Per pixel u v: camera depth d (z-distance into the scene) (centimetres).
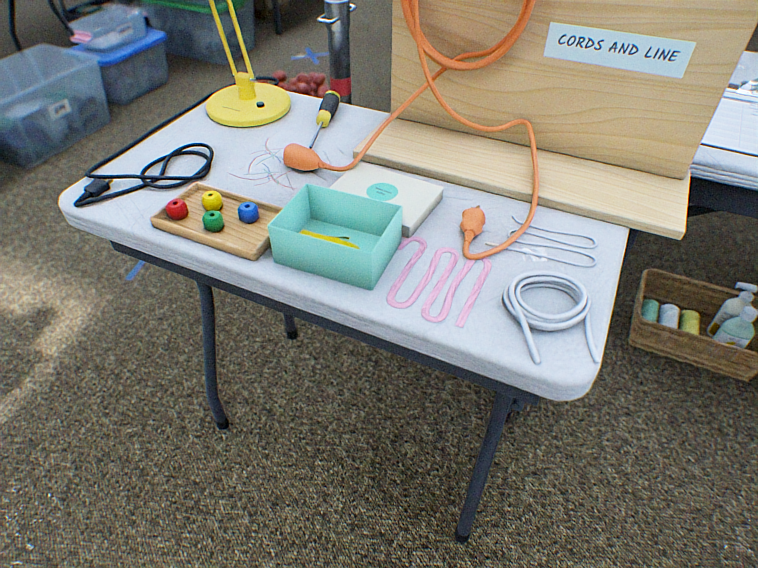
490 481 127.9
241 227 78.7
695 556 115.6
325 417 140.7
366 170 86.9
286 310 82.5
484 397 145.1
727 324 145.8
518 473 129.3
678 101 78.2
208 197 80.1
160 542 117.9
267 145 97.2
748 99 109.6
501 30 82.6
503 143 94.0
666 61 75.6
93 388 147.5
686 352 155.5
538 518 121.5
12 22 304.9
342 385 148.0
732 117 103.9
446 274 71.8
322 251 68.4
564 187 84.0
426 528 119.9
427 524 120.6
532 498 124.9
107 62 253.3
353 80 295.4
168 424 139.3
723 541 117.8
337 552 116.3
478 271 72.5
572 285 68.0
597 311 67.1
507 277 71.6
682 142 81.6
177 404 143.7
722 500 124.4
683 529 119.7
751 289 145.0
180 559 115.3
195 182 85.2
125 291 175.1
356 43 335.9
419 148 92.8
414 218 77.5
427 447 134.4
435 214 81.9
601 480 128.0
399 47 91.6
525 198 83.7
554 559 115.2
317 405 143.4
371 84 291.5
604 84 81.1
